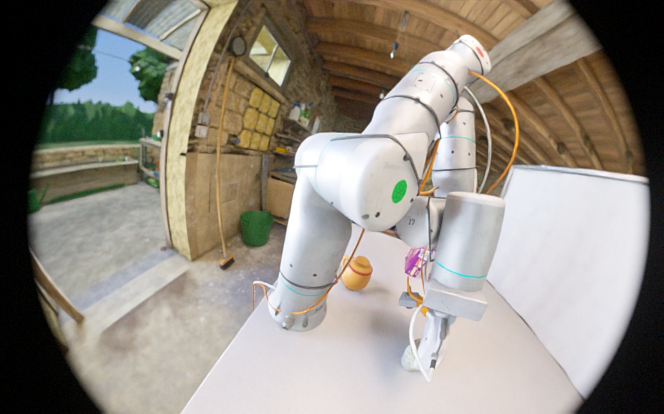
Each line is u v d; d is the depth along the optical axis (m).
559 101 0.523
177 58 1.164
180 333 0.511
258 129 1.404
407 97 0.167
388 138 0.142
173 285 0.738
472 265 0.168
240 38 0.628
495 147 2.341
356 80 2.446
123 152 1.375
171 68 1.501
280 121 1.743
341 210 0.193
